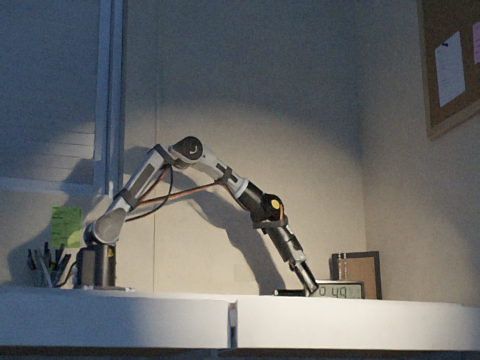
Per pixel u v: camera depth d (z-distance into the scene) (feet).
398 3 7.242
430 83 6.550
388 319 5.232
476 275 5.844
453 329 5.384
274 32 7.720
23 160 6.961
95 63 7.396
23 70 7.154
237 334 4.857
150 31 7.261
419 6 6.778
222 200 7.090
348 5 8.109
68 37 7.370
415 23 6.932
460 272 6.034
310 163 7.495
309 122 7.603
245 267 7.006
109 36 7.508
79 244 6.549
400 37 7.161
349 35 8.019
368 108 7.641
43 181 6.948
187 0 7.475
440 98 6.388
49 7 7.404
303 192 7.392
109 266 5.649
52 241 6.479
